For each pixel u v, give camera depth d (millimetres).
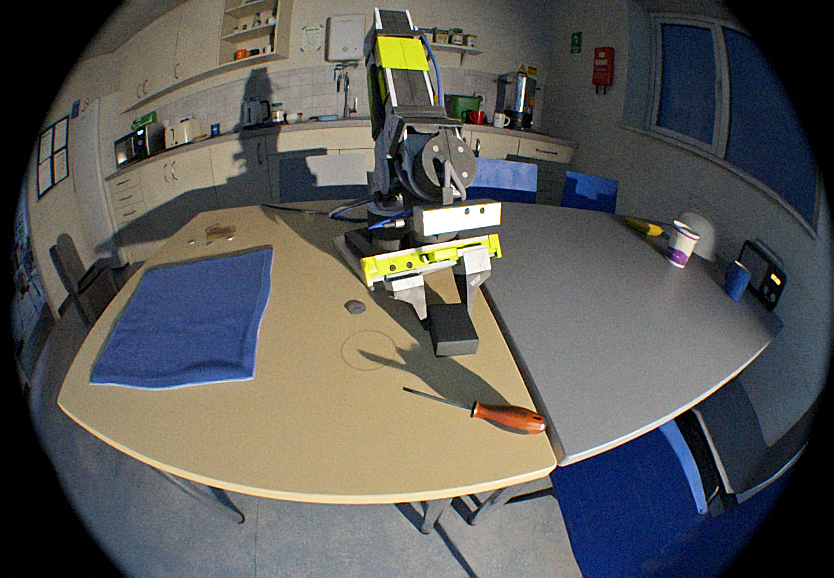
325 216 682
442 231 277
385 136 354
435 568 576
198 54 1174
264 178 1674
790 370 320
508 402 288
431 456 236
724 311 443
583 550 308
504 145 1763
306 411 264
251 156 1570
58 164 655
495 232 653
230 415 243
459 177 280
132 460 590
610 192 1237
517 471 223
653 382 299
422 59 340
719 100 636
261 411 255
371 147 1681
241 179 1642
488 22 1640
